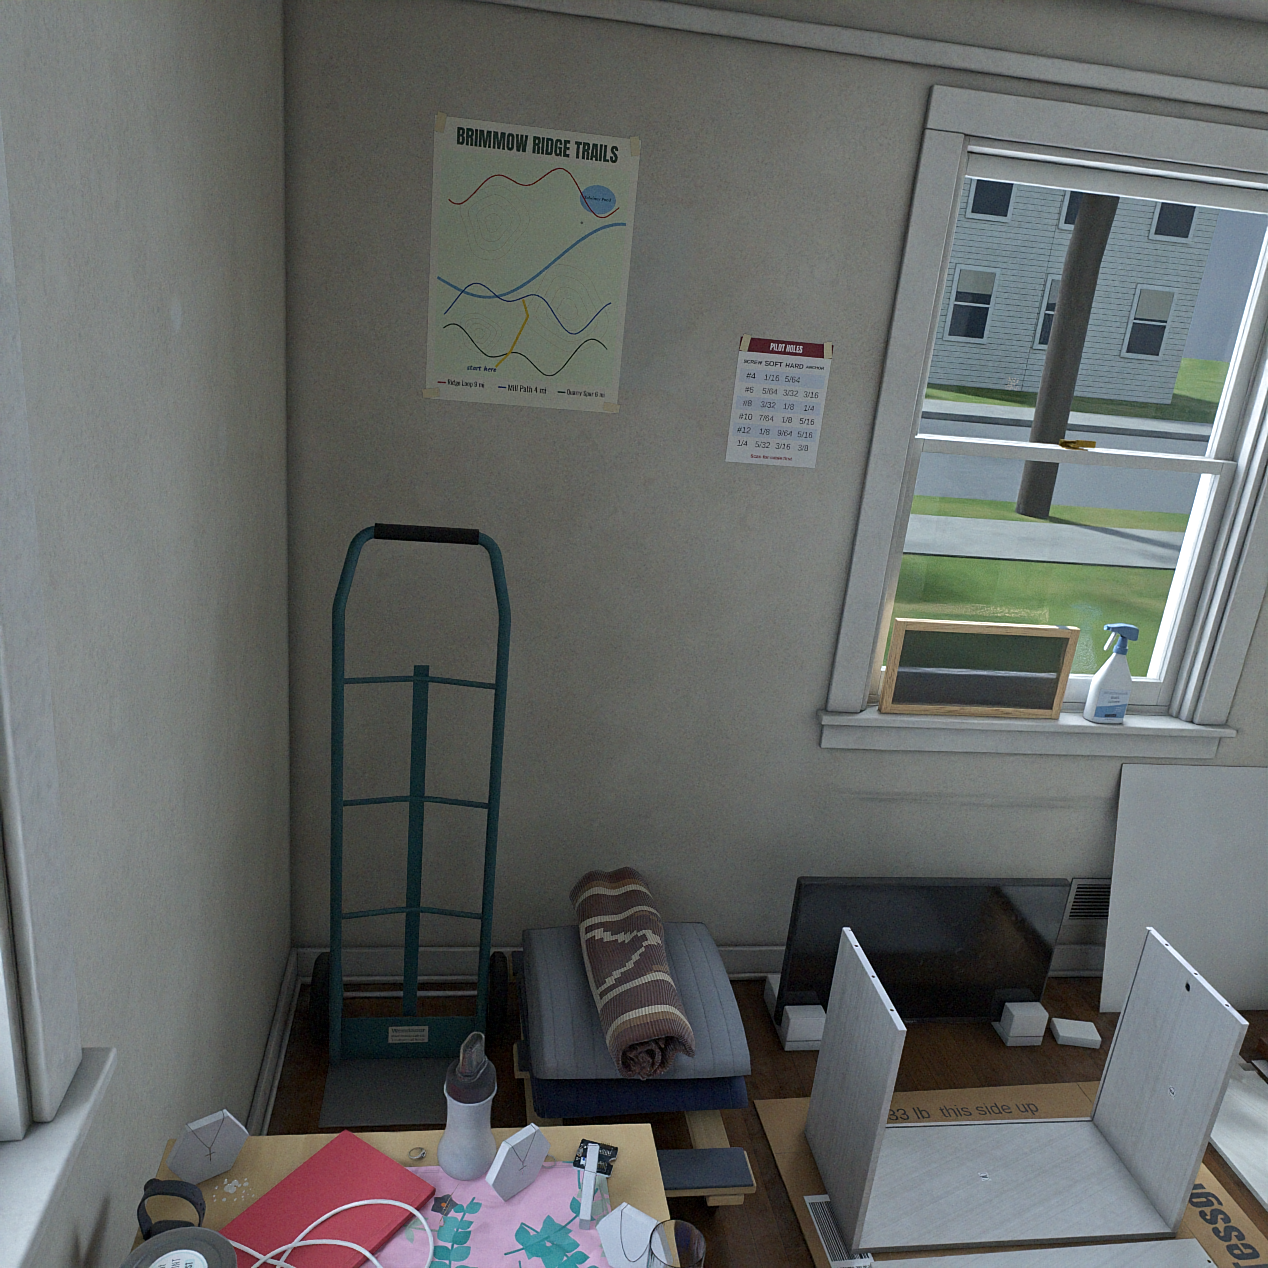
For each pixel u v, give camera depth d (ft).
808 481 8.310
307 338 7.443
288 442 7.659
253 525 6.533
